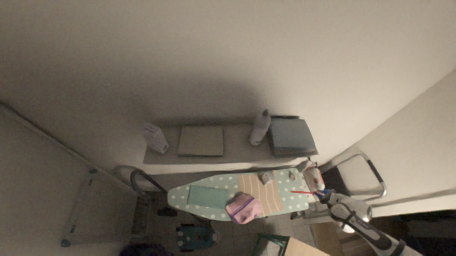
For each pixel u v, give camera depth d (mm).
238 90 523
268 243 1453
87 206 890
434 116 491
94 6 257
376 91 526
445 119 452
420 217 1171
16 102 440
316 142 897
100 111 545
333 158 1202
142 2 269
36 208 550
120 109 550
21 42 280
